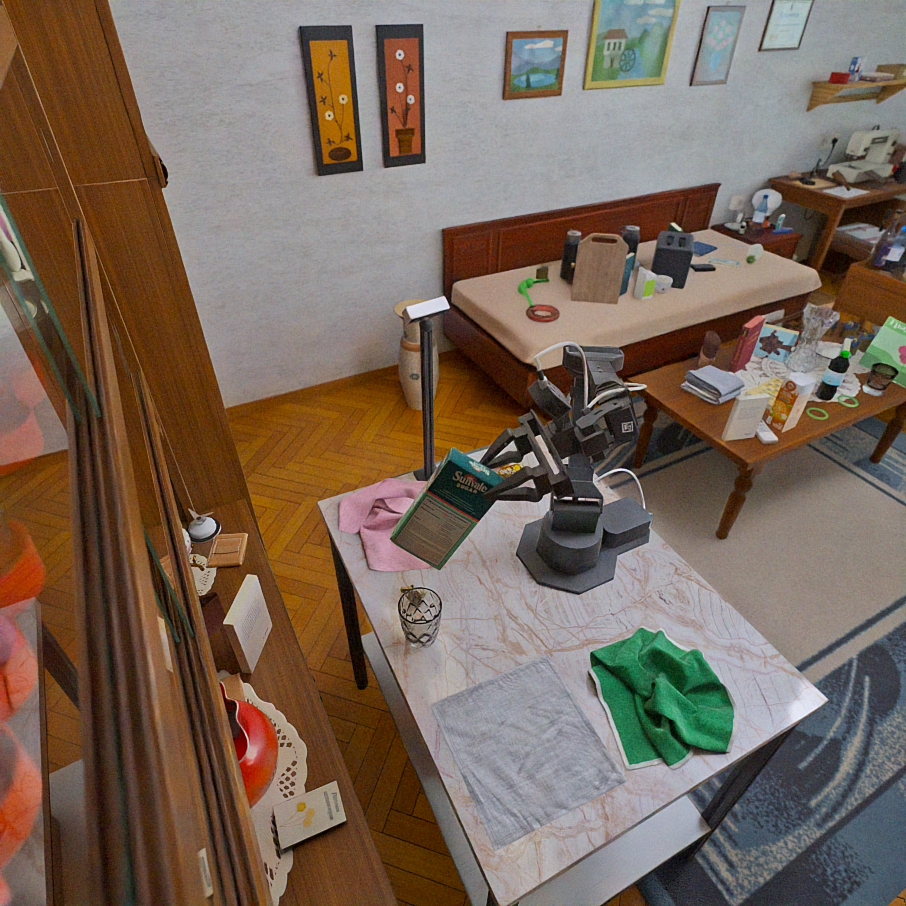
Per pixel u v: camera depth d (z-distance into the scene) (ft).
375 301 9.770
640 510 4.158
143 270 3.779
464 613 3.677
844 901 4.634
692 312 9.430
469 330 9.686
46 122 3.076
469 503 2.691
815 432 6.880
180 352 4.188
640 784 2.905
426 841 4.942
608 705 3.202
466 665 3.398
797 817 5.097
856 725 5.736
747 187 12.520
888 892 4.683
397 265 9.594
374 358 10.395
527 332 8.544
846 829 5.029
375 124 8.213
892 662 6.275
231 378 9.307
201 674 2.281
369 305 9.758
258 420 9.602
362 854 3.075
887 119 13.483
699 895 4.653
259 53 7.120
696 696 3.259
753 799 5.205
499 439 2.741
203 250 8.057
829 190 11.870
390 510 4.200
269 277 8.699
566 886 4.086
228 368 9.189
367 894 2.941
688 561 7.338
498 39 8.367
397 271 9.655
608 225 11.053
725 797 4.155
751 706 3.225
